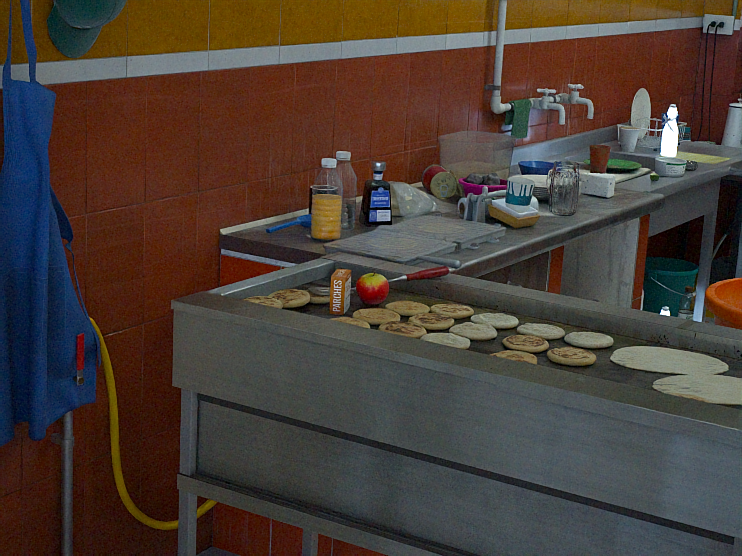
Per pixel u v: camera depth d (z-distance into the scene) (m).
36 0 3.126
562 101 5.423
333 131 4.214
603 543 2.633
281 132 3.989
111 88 3.375
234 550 3.998
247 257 3.798
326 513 2.966
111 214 3.451
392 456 2.852
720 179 5.504
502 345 2.950
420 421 2.752
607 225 4.381
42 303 3.121
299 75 4.015
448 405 2.712
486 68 4.957
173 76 3.558
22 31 3.107
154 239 3.604
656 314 3.121
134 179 3.500
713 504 2.460
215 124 3.733
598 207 4.487
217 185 3.784
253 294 3.199
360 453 2.893
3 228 3.118
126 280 3.539
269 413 2.995
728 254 6.972
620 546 2.616
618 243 4.796
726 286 4.247
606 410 2.530
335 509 2.952
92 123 3.341
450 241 3.798
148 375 3.676
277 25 3.888
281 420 2.982
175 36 3.539
